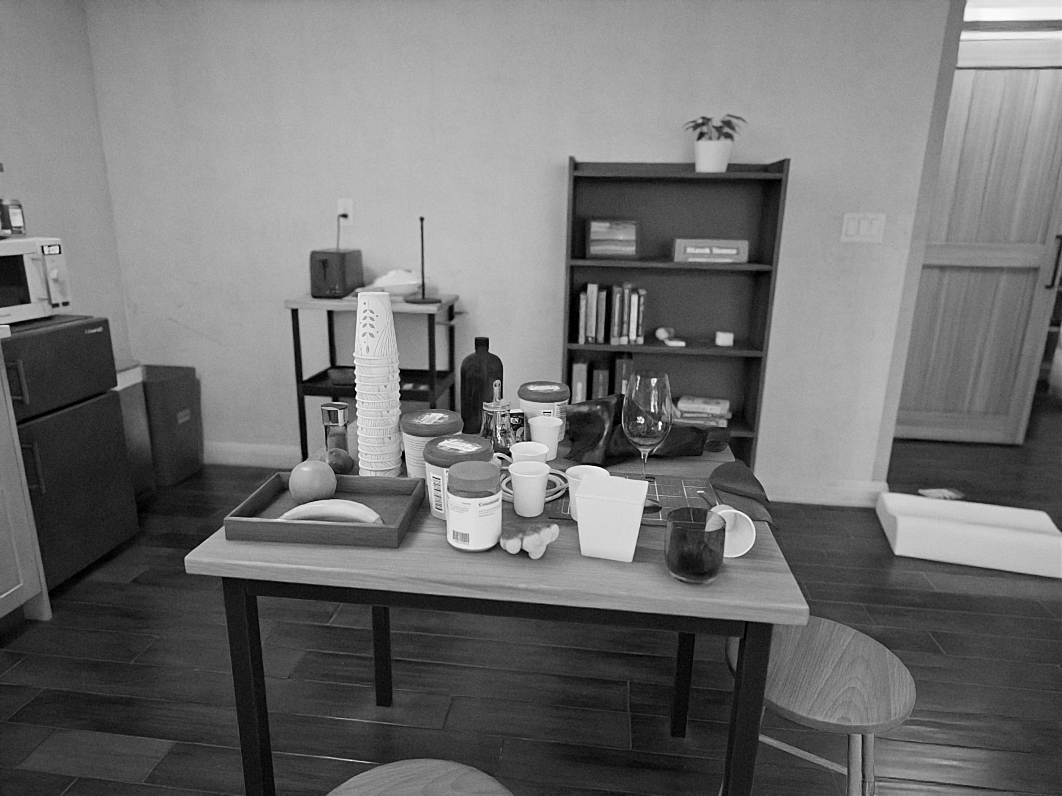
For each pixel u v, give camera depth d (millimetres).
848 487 3051
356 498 1158
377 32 2804
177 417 3110
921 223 2743
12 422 1941
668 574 942
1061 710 1803
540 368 3091
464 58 2789
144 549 2550
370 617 2153
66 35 2832
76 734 1657
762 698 947
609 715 1753
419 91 2844
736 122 2728
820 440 3022
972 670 1956
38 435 2111
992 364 3829
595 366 2861
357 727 1696
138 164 3070
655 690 1848
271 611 2175
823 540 2724
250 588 1011
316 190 3004
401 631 2084
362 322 1184
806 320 2895
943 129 2646
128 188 3105
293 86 2900
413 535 1041
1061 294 5558
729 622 931
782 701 1141
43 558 2154
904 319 2846
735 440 3045
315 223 3043
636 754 1628
